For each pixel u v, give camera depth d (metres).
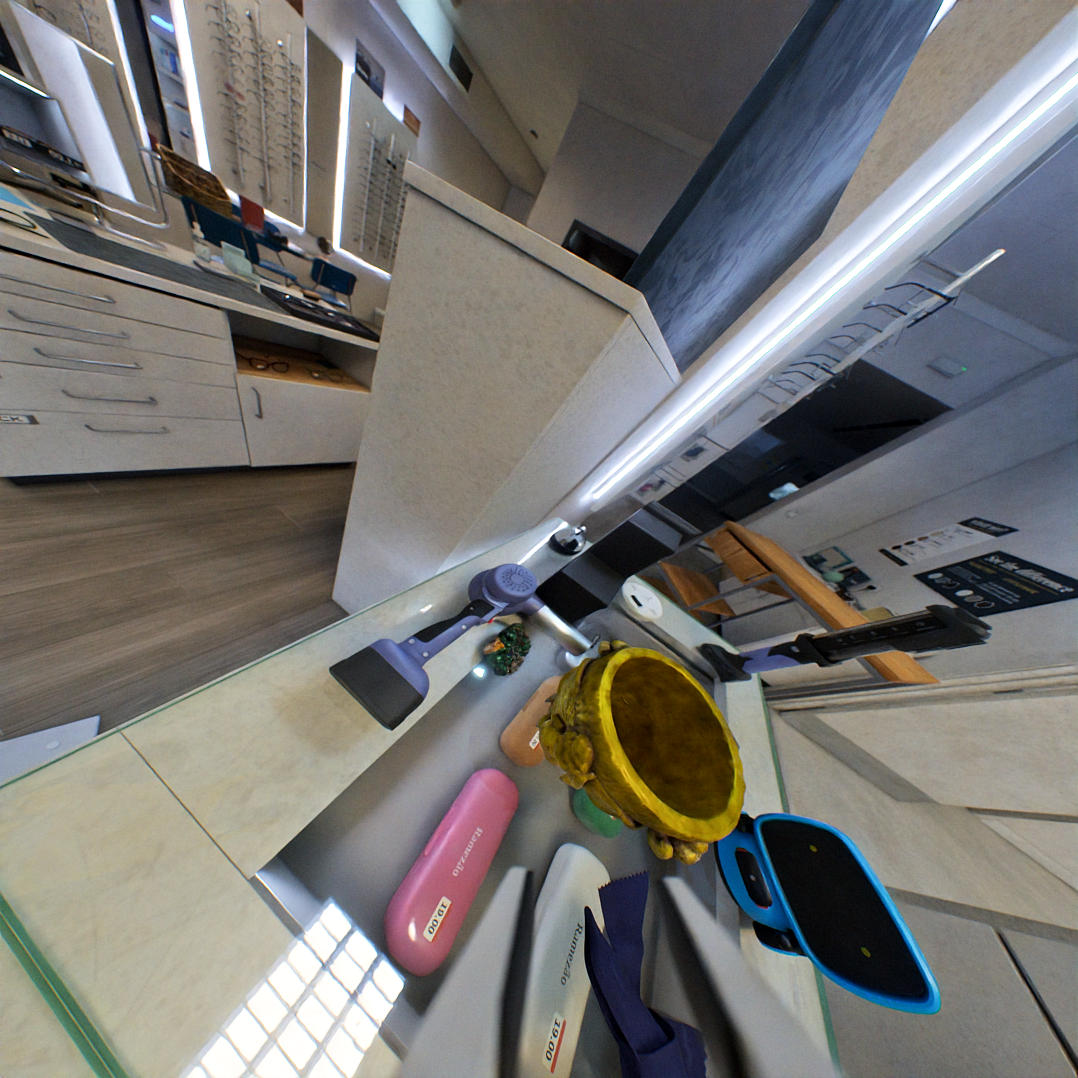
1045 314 2.020
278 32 2.418
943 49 0.351
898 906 0.767
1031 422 2.209
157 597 0.895
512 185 4.418
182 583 0.951
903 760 1.696
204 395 1.003
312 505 1.436
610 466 0.938
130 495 1.077
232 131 2.576
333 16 2.543
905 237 0.596
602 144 2.603
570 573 0.385
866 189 0.418
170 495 1.146
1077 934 0.763
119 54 2.135
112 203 2.618
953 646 0.345
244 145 2.744
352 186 3.380
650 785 0.263
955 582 1.815
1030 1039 0.554
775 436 6.497
